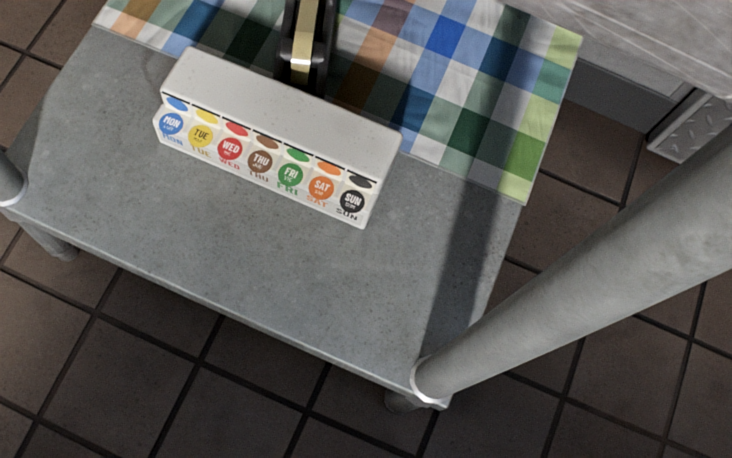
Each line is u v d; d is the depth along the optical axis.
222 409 0.875
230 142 0.680
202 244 0.697
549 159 1.030
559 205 1.005
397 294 0.694
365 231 0.714
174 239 0.697
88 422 0.858
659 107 0.987
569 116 1.058
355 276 0.697
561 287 0.314
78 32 1.047
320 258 0.701
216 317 0.915
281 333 0.673
